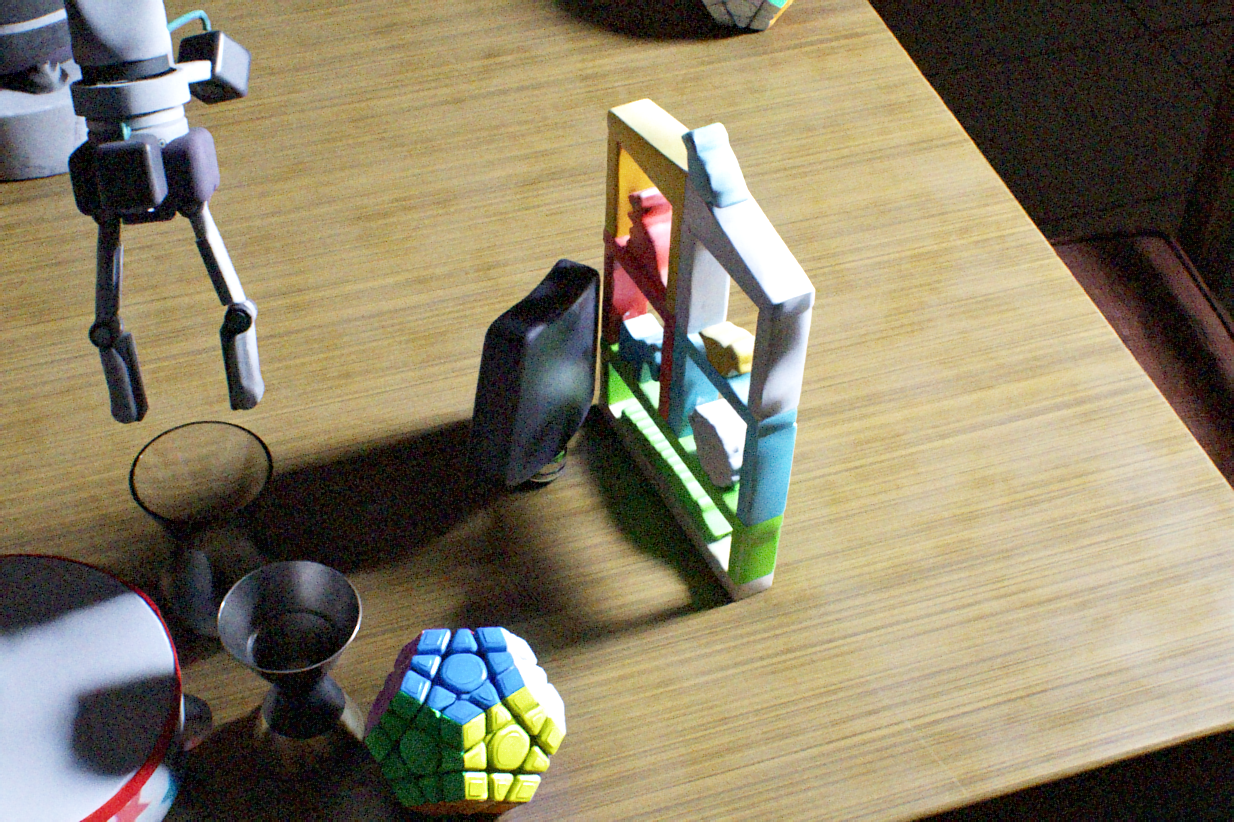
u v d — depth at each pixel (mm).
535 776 769
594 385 945
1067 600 885
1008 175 2335
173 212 782
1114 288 1452
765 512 841
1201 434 1342
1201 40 2549
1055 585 891
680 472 905
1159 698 847
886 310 1021
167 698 777
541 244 1051
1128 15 2587
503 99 1143
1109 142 2386
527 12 1208
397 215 1065
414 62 1167
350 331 998
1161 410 974
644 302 913
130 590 816
